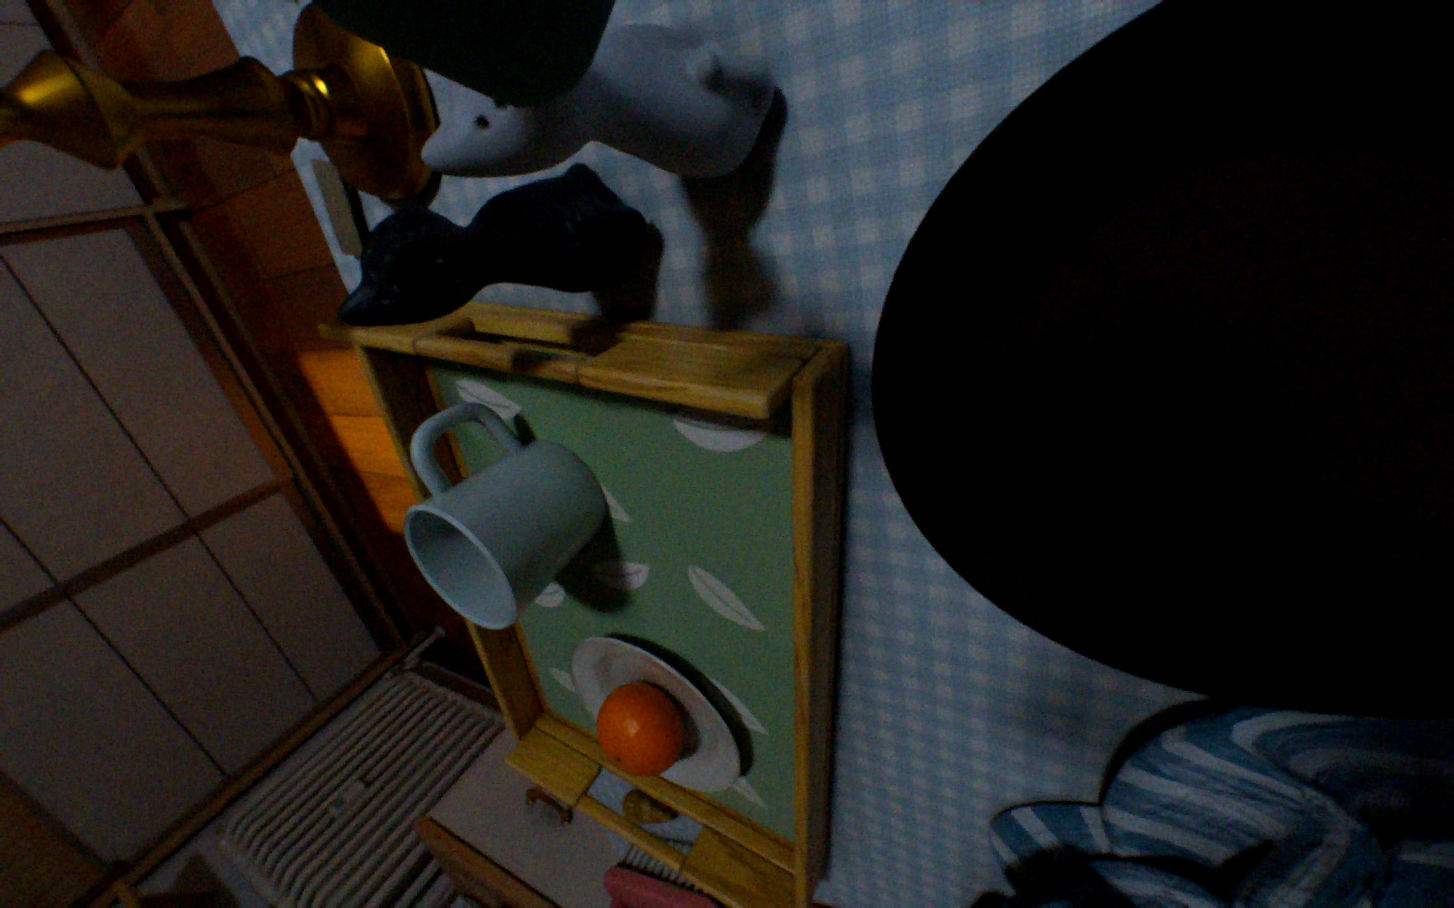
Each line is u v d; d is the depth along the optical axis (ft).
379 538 6.500
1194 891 0.715
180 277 5.069
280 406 5.862
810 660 0.842
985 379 0.612
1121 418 0.601
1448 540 0.472
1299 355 0.507
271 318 5.276
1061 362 0.604
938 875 1.167
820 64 0.591
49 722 4.599
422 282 0.526
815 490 0.696
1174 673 0.544
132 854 5.053
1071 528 0.622
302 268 4.597
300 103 0.812
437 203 0.970
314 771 5.189
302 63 0.893
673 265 0.795
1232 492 0.581
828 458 0.722
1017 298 0.578
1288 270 0.485
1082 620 0.587
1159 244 0.519
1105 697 0.783
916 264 0.493
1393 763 0.606
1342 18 0.356
